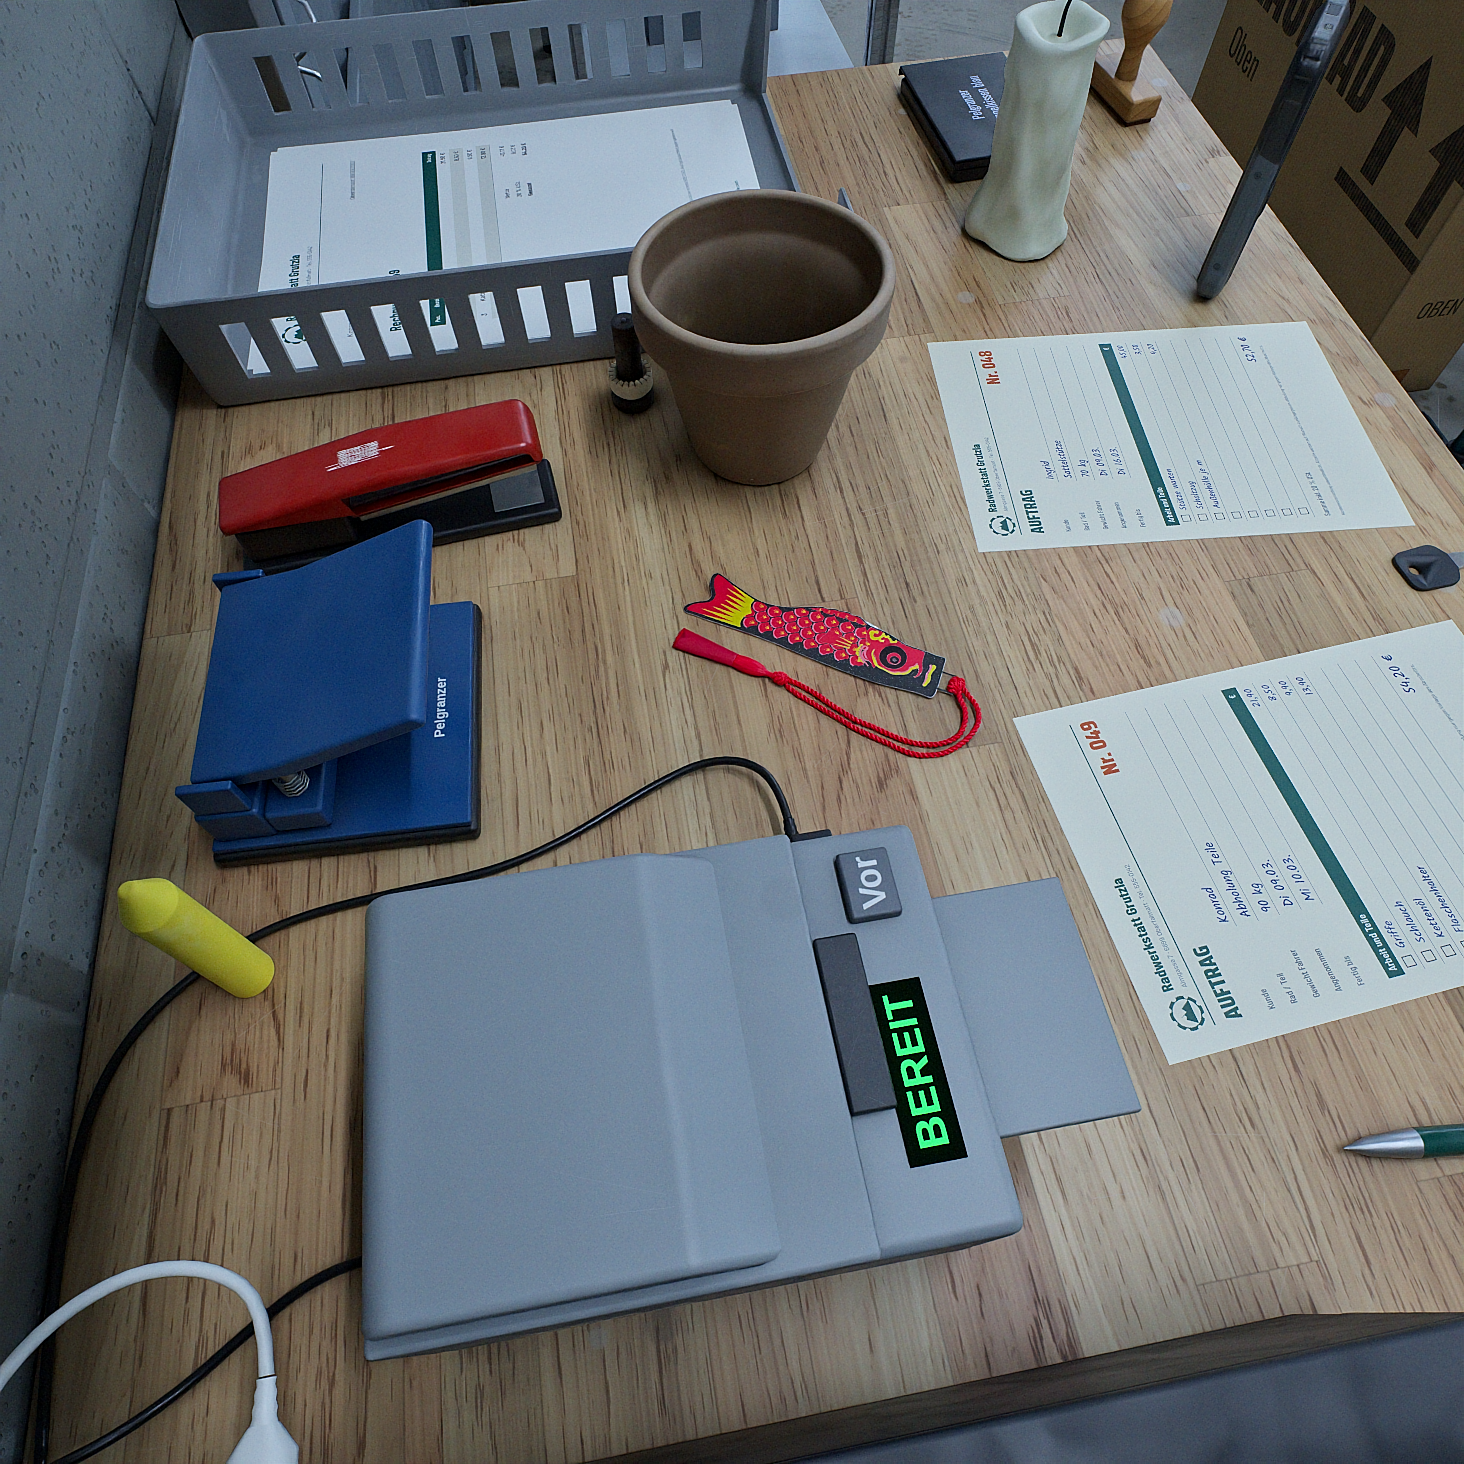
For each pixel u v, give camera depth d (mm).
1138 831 400
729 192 452
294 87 625
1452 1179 336
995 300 564
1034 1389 258
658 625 455
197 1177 342
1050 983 300
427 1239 243
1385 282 1685
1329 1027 361
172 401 535
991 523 482
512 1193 248
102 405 463
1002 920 310
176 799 414
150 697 439
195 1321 320
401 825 392
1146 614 454
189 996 373
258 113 634
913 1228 261
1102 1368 272
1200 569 467
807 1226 256
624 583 467
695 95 666
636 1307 249
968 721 427
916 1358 313
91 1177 342
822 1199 259
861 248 445
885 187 619
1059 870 393
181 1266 255
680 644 446
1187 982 370
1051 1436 220
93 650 420
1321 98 1761
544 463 495
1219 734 422
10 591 370
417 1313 235
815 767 417
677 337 404
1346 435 508
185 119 554
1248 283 569
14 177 416
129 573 460
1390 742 419
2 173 408
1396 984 369
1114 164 628
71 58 482
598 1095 259
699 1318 319
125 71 545
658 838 402
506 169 624
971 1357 313
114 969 378
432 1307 236
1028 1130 280
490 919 283
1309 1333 259
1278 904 384
